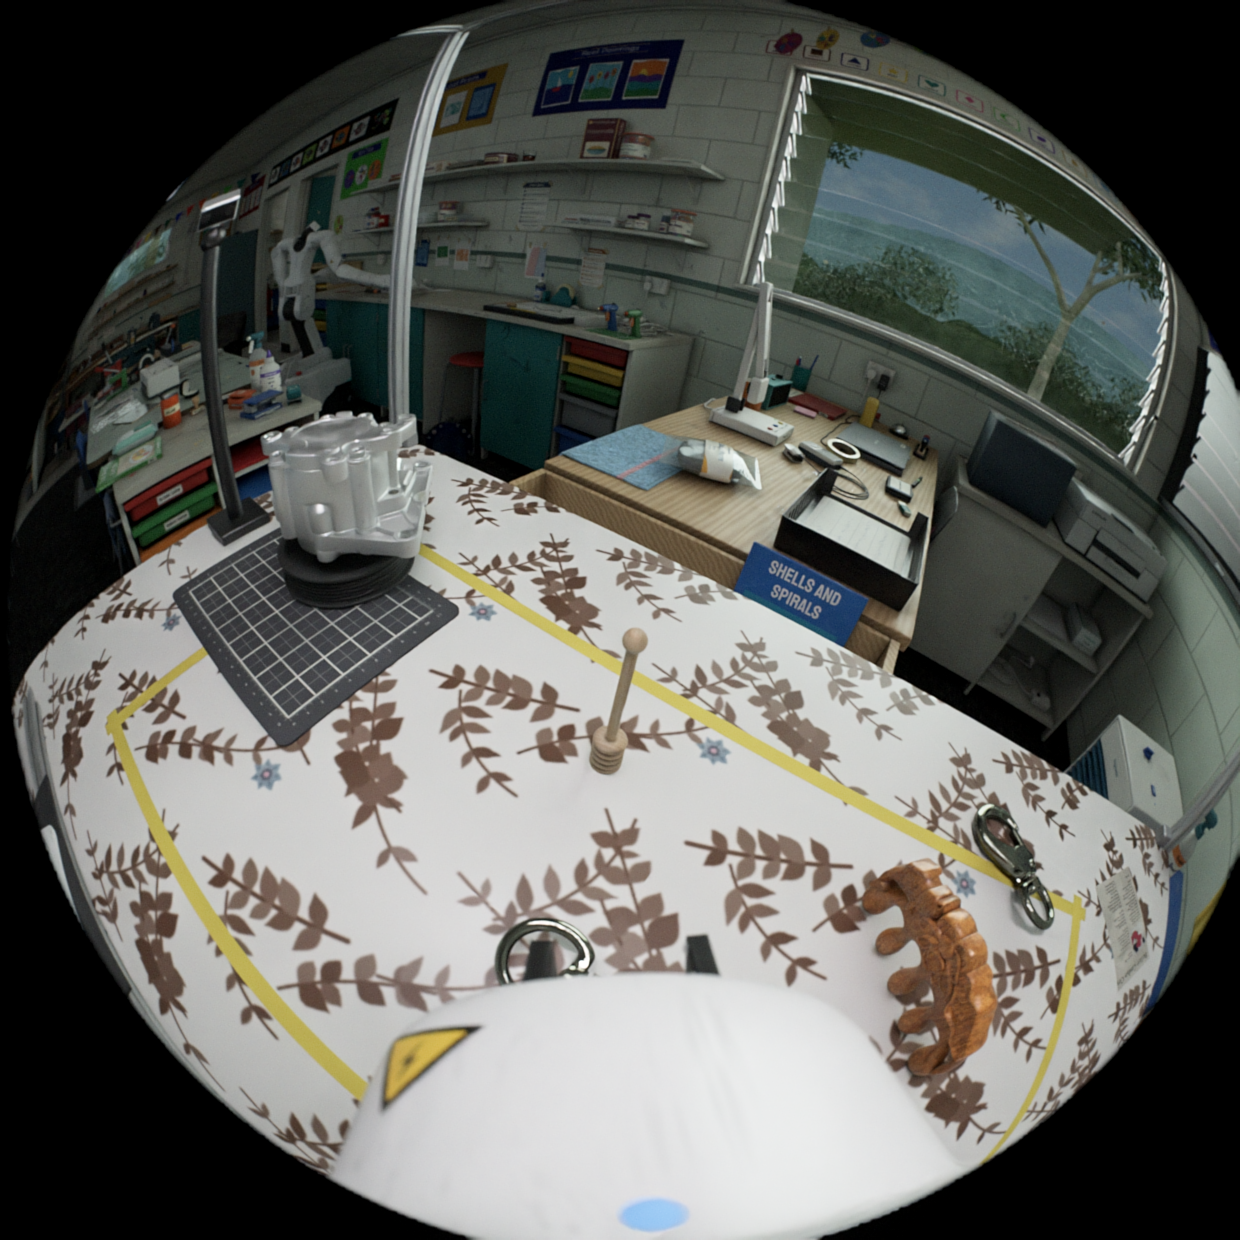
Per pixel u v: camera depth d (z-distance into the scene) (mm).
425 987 187
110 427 1032
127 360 1749
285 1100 107
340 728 285
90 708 217
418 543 347
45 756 151
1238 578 612
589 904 240
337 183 2564
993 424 1347
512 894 236
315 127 2227
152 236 2102
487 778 285
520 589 418
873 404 1631
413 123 316
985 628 1621
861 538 950
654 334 1929
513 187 2078
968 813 317
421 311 2198
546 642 378
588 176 1880
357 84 1561
